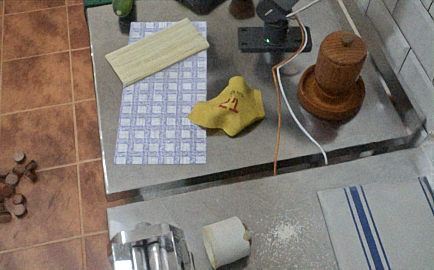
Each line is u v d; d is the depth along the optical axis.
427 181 1.001
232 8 1.326
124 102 1.149
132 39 1.263
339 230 0.942
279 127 1.102
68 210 1.956
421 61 1.030
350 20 1.292
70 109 2.236
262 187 1.001
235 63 1.216
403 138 1.101
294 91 1.165
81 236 1.896
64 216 1.942
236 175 1.075
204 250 0.928
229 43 1.254
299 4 1.333
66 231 1.907
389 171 1.020
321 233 0.945
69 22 2.550
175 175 1.041
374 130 1.101
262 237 0.942
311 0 1.341
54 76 2.346
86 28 2.524
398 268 0.900
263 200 0.985
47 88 2.305
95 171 2.054
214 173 1.046
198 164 1.056
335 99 1.109
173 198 0.989
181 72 1.199
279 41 1.225
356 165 1.028
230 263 0.914
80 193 1.999
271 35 1.209
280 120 1.113
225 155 1.068
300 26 1.182
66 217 1.940
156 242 0.790
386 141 1.095
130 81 1.173
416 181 1.000
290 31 1.262
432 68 0.994
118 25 1.294
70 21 2.554
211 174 1.047
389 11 1.131
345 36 1.007
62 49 2.444
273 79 1.186
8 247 1.872
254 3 1.337
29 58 2.412
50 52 2.433
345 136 1.093
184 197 0.990
